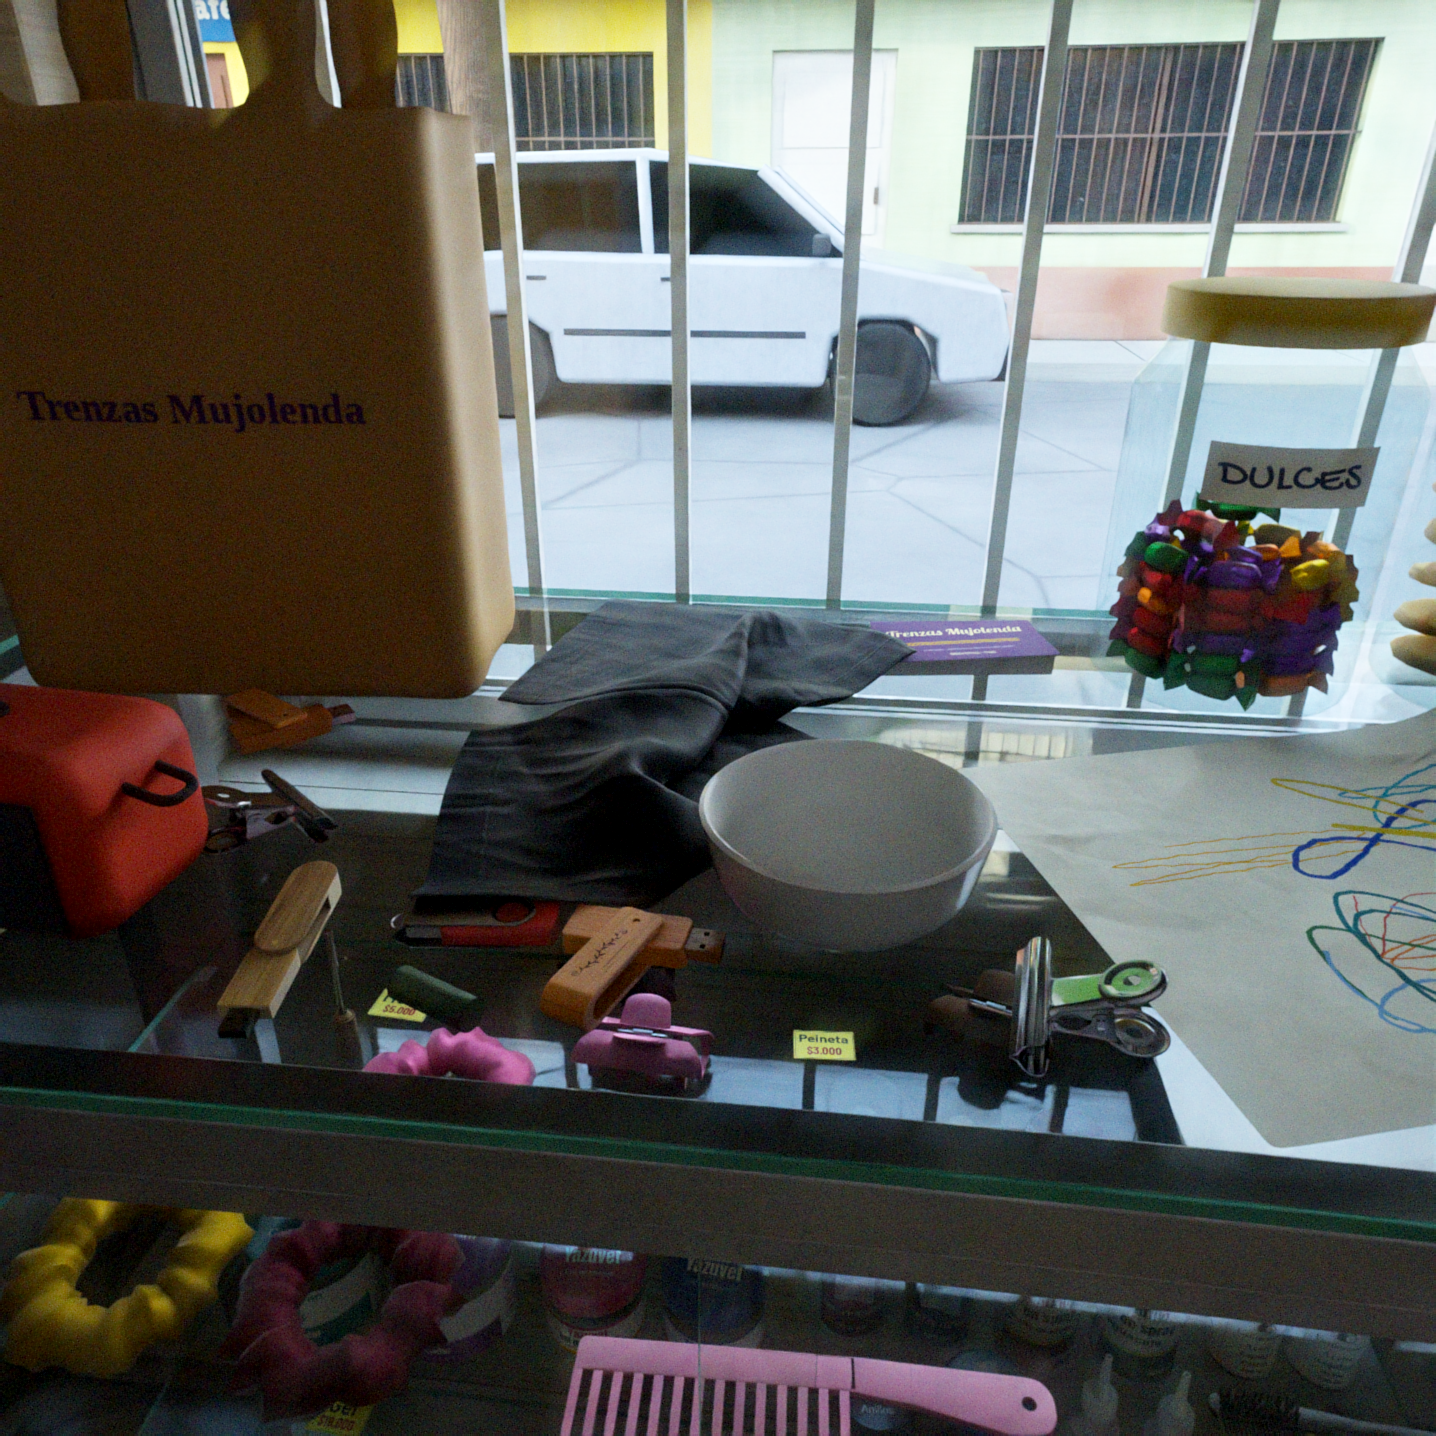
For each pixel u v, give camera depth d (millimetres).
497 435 583
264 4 424
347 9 521
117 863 365
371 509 511
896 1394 519
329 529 516
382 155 445
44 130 446
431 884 402
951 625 613
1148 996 321
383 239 459
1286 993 356
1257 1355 781
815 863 410
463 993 340
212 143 444
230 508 511
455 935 372
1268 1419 512
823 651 603
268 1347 515
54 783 345
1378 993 356
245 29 427
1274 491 479
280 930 369
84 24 526
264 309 473
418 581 524
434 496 506
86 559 527
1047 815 454
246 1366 509
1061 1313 773
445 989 341
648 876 394
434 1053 692
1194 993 356
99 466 505
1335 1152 610
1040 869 418
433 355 481
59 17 526
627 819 413
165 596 533
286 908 379
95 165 449
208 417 493
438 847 429
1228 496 488
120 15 525
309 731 510
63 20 526
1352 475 474
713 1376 526
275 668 547
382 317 473
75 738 361
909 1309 819
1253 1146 612
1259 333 467
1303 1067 327
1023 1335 791
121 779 364
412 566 521
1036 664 581
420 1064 685
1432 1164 602
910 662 567
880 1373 528
